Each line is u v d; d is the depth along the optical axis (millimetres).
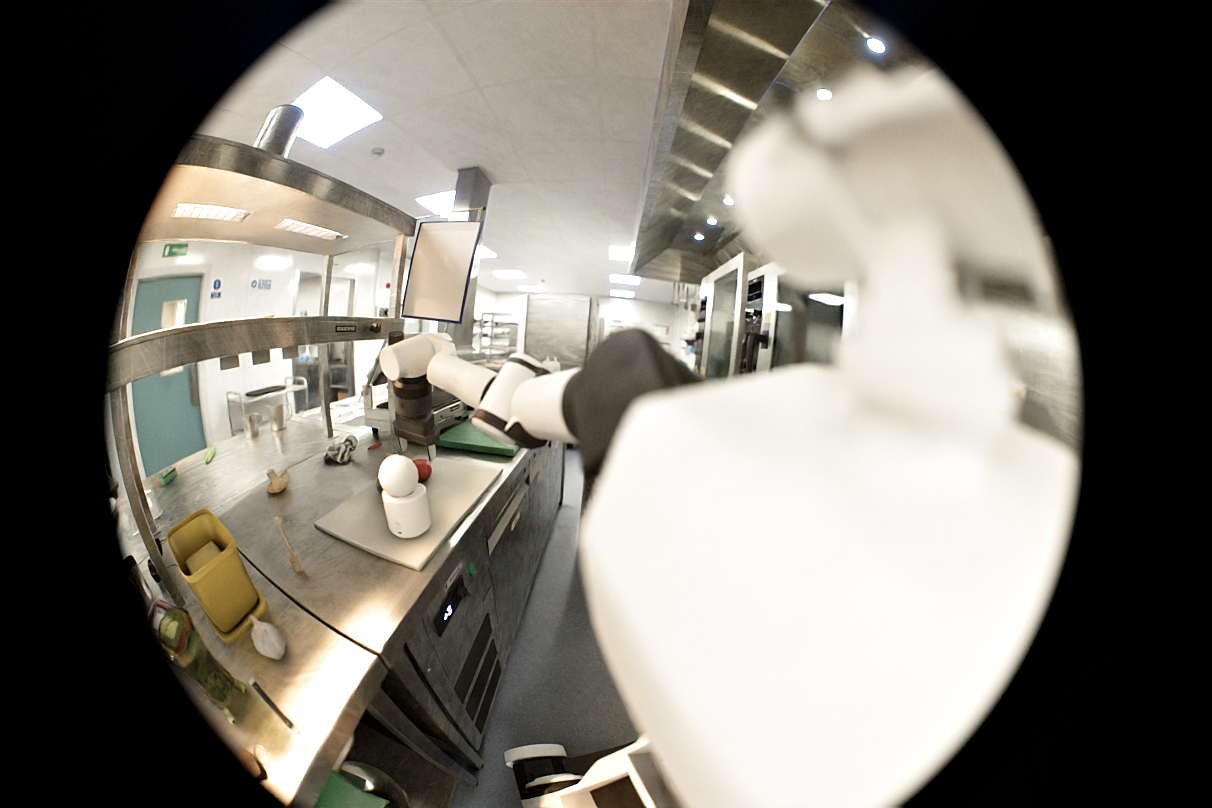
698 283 3724
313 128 602
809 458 68
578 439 243
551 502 1822
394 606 335
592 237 3390
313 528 429
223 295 1071
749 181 71
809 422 89
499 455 970
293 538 376
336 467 697
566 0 304
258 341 309
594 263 4683
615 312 8220
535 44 562
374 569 393
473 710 538
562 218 2811
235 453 565
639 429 126
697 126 892
